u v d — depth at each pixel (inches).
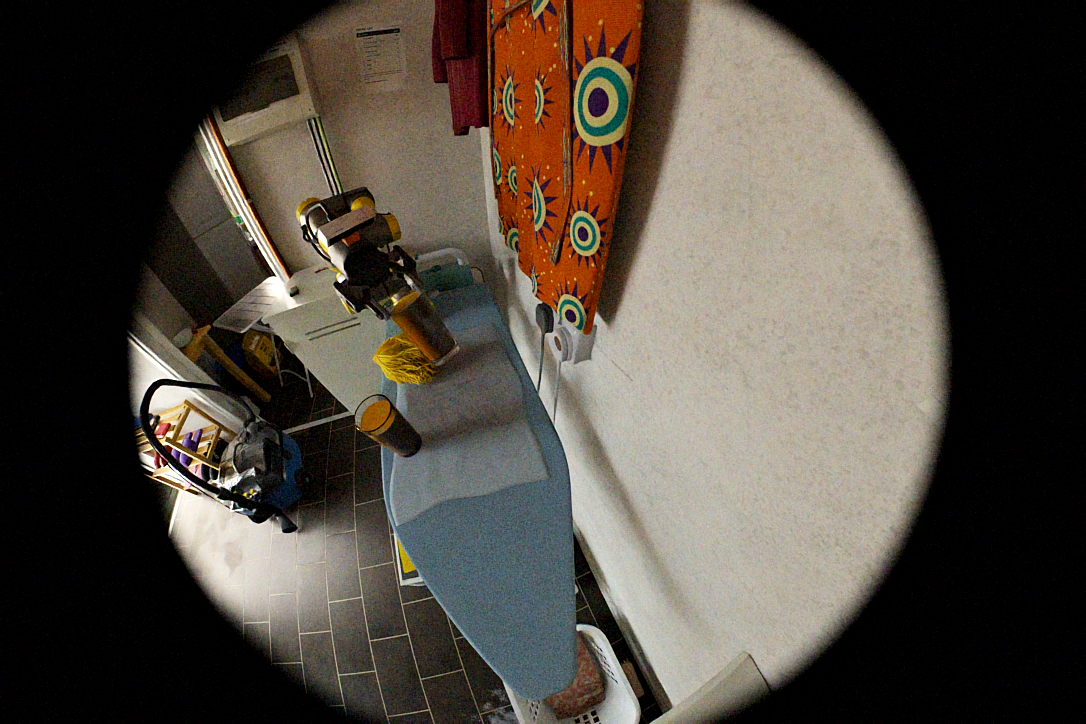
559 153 8.69
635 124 7.29
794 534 5.32
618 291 12.21
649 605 17.41
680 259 8.02
